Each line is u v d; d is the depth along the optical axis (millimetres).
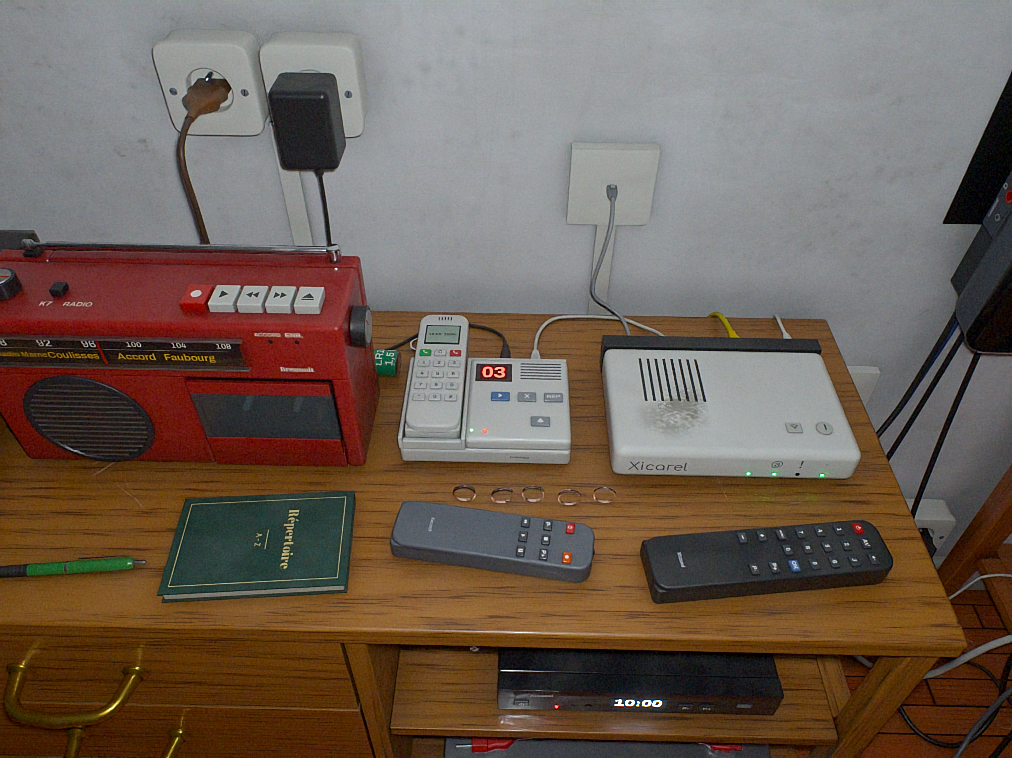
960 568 1105
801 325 837
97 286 608
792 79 689
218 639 589
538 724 728
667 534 639
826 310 866
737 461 656
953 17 650
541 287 852
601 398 754
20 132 739
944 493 1083
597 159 731
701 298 858
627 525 646
